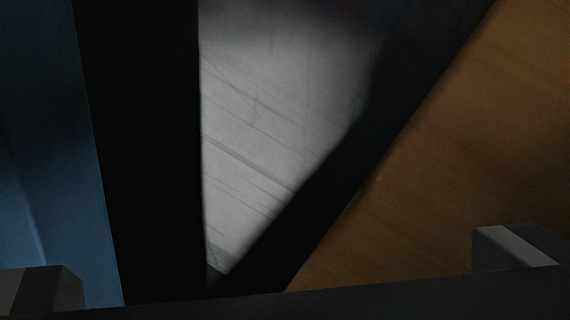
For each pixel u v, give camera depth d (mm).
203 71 763
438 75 625
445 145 349
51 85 436
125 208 1011
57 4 409
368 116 693
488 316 75
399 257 333
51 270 139
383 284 81
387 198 340
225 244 946
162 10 735
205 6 704
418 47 617
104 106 885
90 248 551
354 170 747
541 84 359
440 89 358
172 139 861
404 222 337
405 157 346
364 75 664
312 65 686
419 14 597
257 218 878
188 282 1053
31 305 124
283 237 877
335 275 330
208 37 728
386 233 336
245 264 953
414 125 352
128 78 829
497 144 349
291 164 788
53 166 473
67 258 533
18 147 439
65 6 415
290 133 758
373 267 331
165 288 1099
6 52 396
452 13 581
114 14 773
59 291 130
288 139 765
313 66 687
